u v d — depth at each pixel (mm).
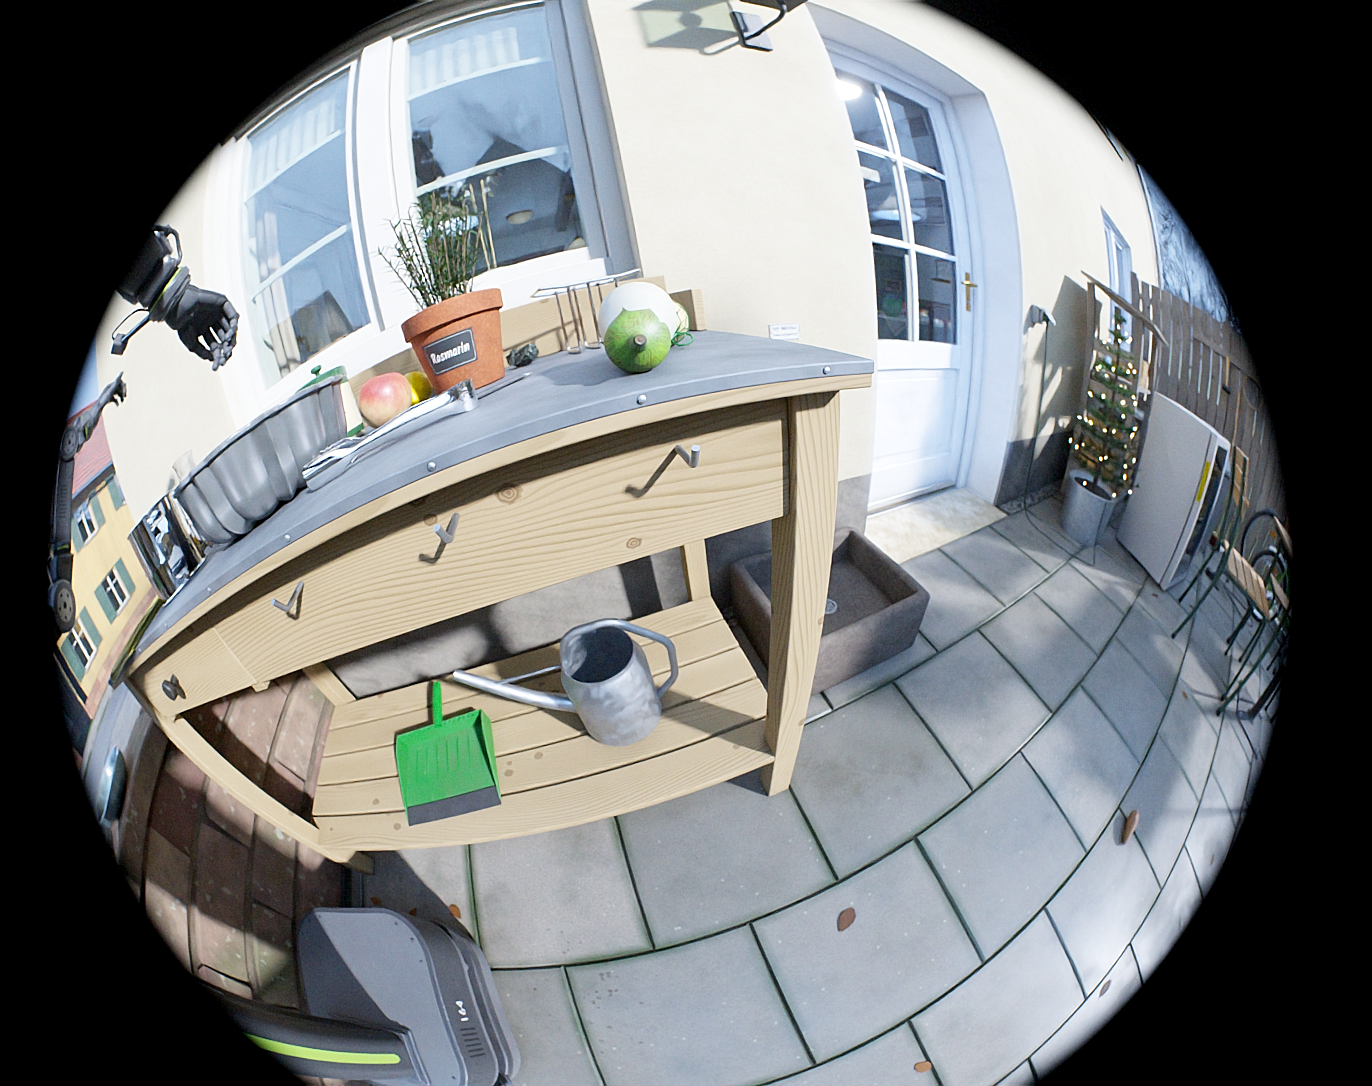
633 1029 404
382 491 212
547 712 818
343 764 716
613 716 667
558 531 314
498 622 1088
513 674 916
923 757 779
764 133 499
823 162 560
